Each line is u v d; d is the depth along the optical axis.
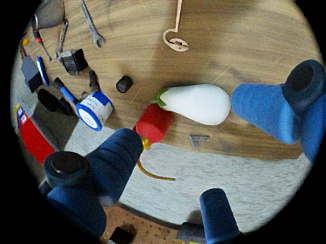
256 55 0.220
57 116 0.763
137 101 0.419
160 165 0.456
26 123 0.366
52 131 0.653
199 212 0.306
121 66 0.356
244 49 0.224
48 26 0.281
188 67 0.292
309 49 0.152
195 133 0.416
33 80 0.595
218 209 0.051
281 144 0.317
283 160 0.351
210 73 0.282
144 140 0.328
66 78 0.514
